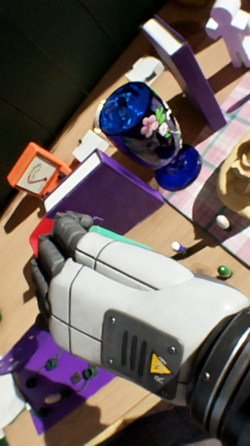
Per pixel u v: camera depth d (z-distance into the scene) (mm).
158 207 385
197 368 93
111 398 345
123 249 128
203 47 434
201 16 459
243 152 301
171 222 373
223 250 322
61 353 411
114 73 551
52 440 375
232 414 78
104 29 507
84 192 295
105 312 120
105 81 560
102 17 488
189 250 346
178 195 376
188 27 451
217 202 341
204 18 453
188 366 101
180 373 103
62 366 402
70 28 471
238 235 314
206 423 88
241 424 75
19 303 507
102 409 347
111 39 532
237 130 354
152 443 1110
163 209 386
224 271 275
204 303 105
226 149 355
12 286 535
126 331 115
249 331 90
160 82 466
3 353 494
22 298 506
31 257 526
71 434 361
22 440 408
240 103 362
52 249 162
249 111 351
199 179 365
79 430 356
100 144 479
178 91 436
